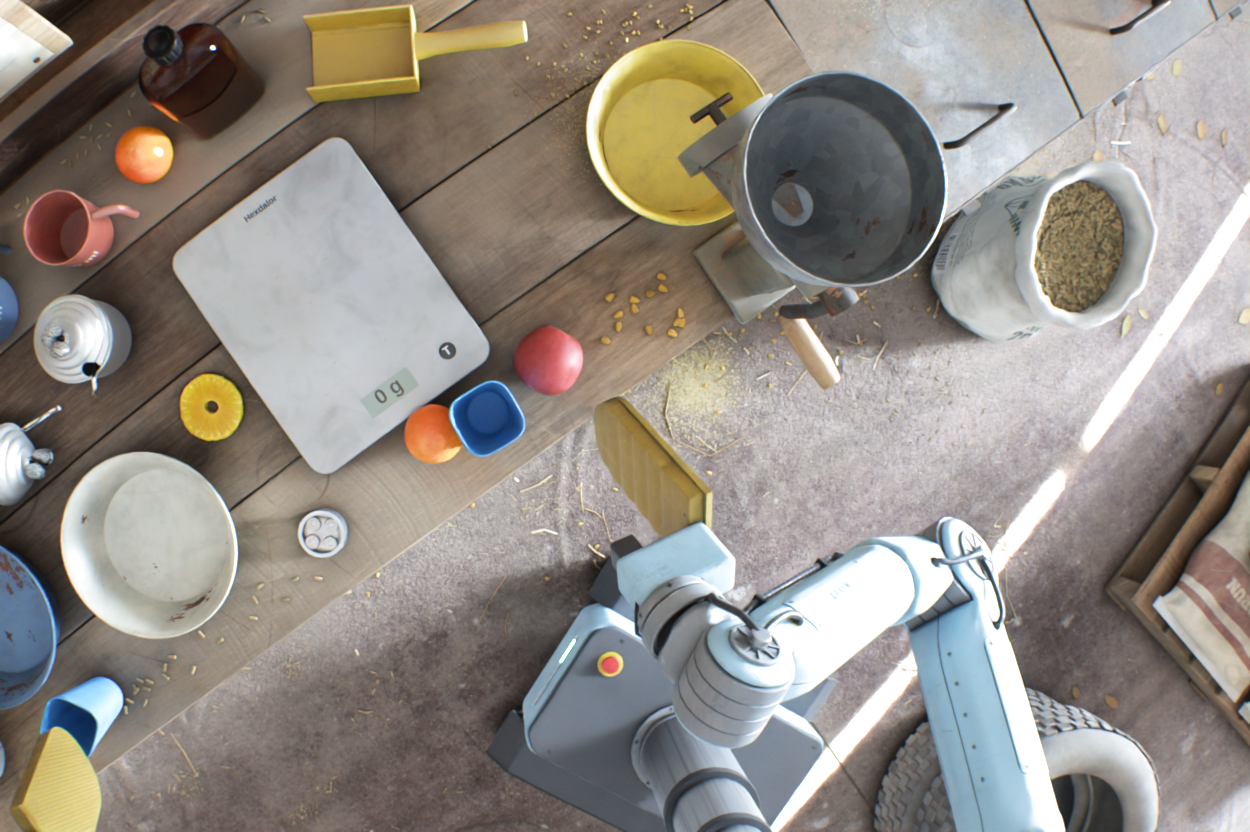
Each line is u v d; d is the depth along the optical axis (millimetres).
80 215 873
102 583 881
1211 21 1194
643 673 1645
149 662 927
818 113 693
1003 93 1140
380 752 1838
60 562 904
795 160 736
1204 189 1984
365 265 900
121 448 904
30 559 899
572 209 946
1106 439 1999
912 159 681
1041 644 2023
